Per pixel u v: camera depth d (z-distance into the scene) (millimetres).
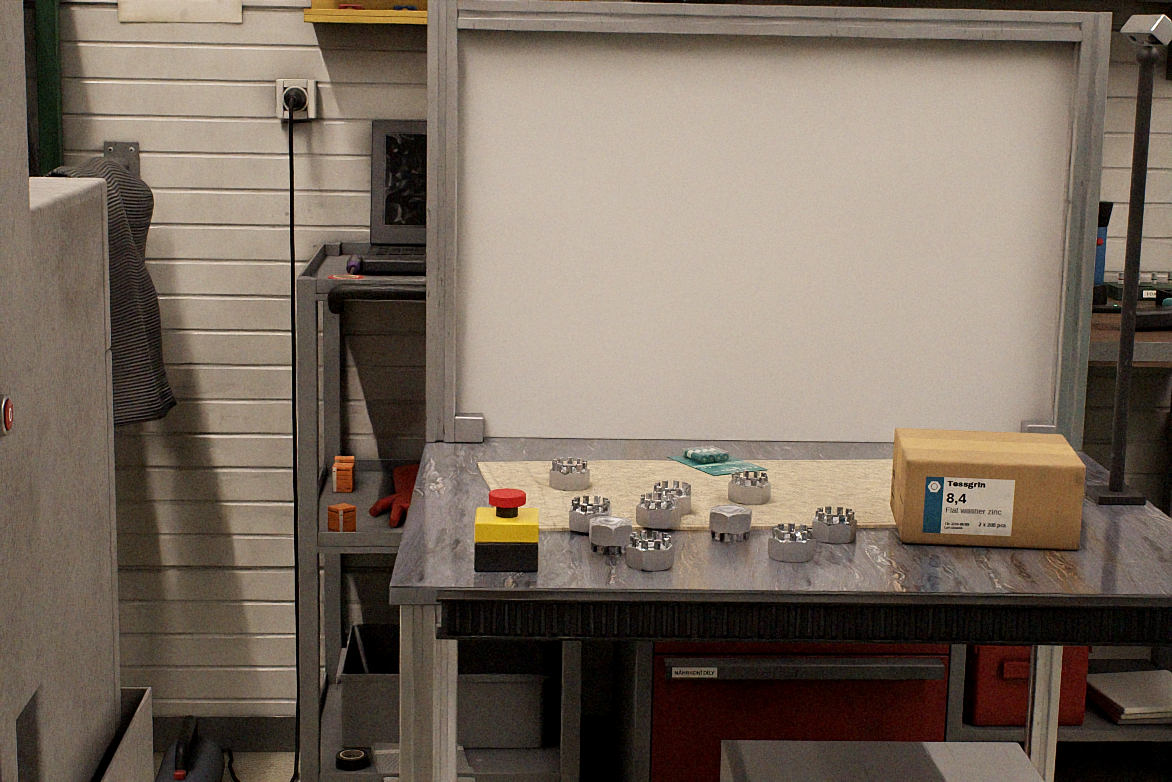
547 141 2626
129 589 3463
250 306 3380
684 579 2016
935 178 2651
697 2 3324
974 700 3165
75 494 1711
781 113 2629
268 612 3485
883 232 2663
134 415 2991
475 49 2600
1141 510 2355
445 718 2735
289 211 3353
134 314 3005
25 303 1423
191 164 3328
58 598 1646
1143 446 3516
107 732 1871
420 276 3075
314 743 2986
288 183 3343
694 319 2678
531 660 3427
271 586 3476
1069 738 3165
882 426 2714
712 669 2947
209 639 3488
